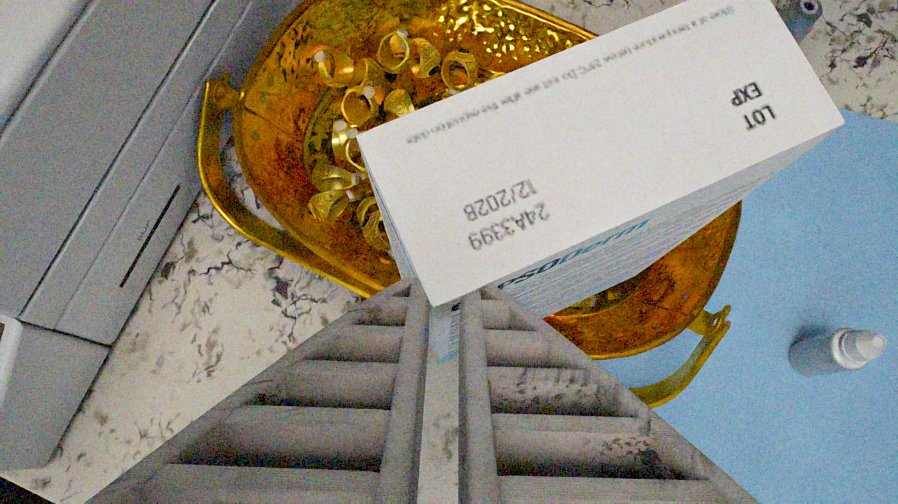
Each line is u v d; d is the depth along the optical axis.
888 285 0.464
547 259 0.125
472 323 0.110
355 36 0.465
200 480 0.070
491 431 0.080
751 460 0.429
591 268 0.174
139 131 0.366
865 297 0.461
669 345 0.447
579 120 0.128
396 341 0.105
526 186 0.125
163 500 0.069
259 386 0.088
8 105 0.272
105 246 0.379
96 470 0.418
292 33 0.439
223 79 0.412
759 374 0.444
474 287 0.121
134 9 0.322
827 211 0.477
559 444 0.082
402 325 0.118
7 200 0.293
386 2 0.456
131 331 0.441
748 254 0.466
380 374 0.093
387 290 0.122
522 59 0.462
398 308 0.116
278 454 0.082
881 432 0.437
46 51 0.280
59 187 0.322
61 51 0.289
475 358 0.098
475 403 0.086
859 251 0.470
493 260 0.122
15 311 0.327
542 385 0.093
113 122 0.341
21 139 0.286
